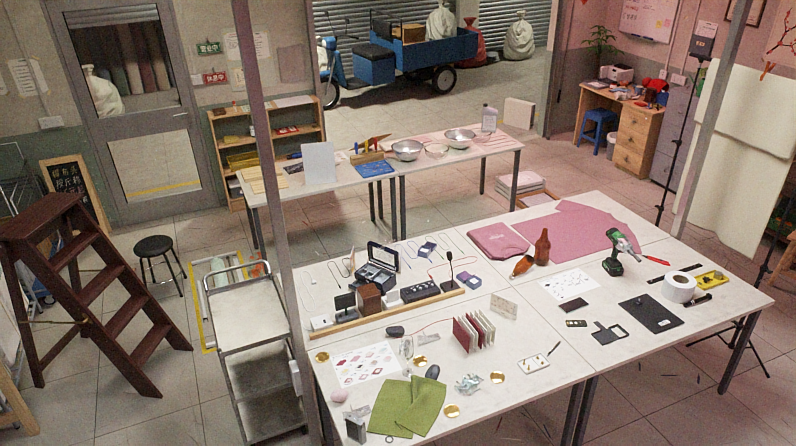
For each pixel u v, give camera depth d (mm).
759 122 3018
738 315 2776
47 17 4149
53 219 2982
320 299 2985
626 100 5592
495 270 3162
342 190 5687
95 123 4649
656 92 5520
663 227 4894
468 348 2570
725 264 4395
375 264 3245
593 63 6478
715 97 2917
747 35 4760
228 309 2875
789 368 3443
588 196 3877
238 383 2877
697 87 4929
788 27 4431
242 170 4344
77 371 3608
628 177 5743
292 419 3079
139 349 3428
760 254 4497
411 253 3336
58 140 4599
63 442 3136
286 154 5463
